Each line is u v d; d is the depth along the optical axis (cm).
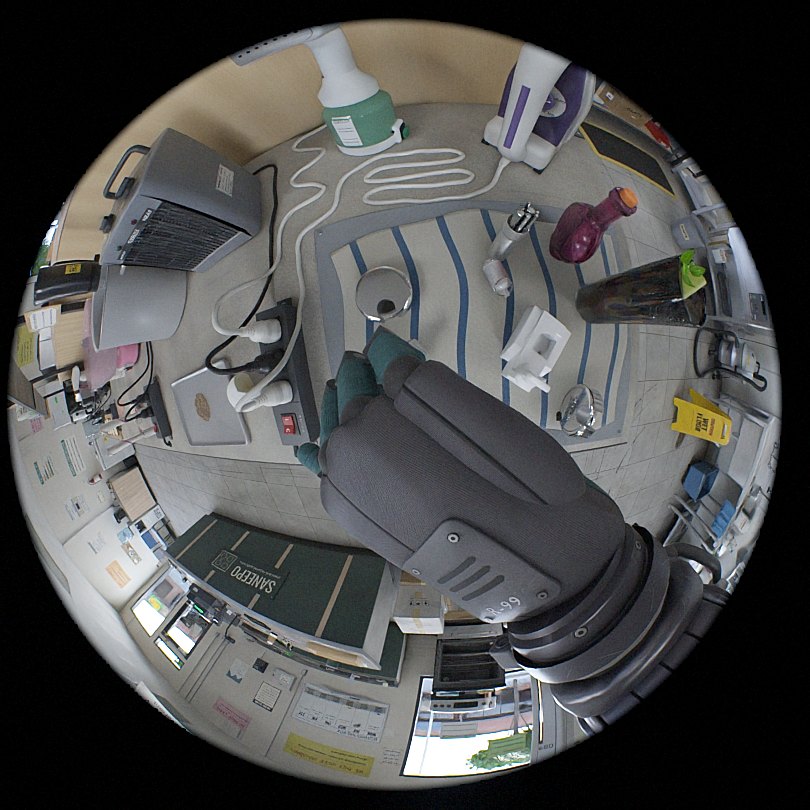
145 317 24.1
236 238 24.1
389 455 5.6
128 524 195.7
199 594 103.9
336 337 29.0
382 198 22.9
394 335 8.4
